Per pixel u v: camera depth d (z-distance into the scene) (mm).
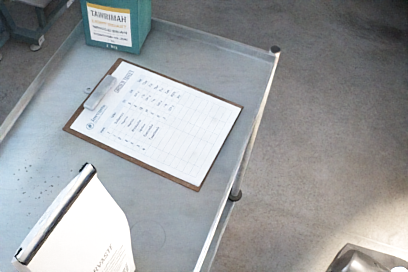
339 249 1698
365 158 1959
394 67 2325
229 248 1680
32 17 2361
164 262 759
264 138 1986
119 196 826
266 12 2494
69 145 882
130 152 877
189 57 1042
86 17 972
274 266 1647
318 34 2421
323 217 1778
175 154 881
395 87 2236
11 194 809
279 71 2229
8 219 779
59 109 932
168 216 810
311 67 2264
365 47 2396
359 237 1731
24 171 840
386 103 2164
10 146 870
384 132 2054
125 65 1008
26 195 811
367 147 1996
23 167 845
